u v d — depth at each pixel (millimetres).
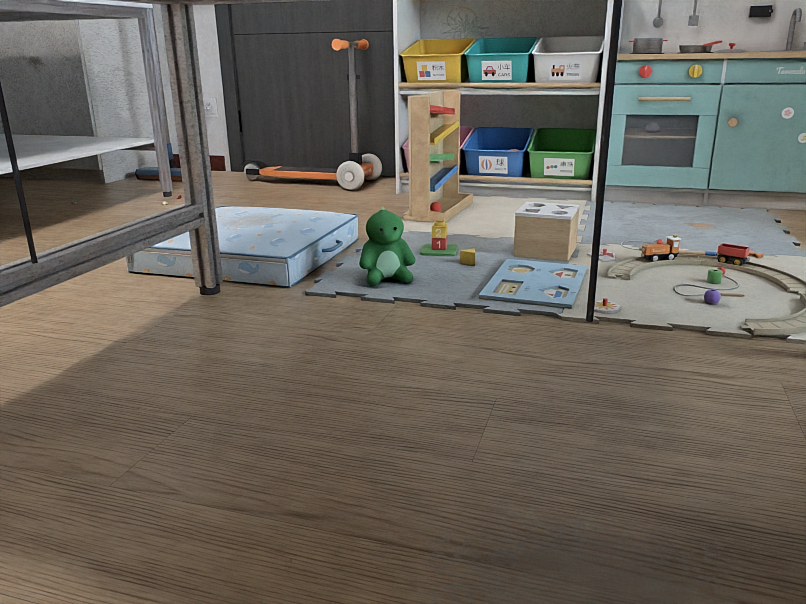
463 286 1662
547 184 2620
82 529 851
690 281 1672
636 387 1181
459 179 2692
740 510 867
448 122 2484
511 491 910
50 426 1087
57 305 1607
